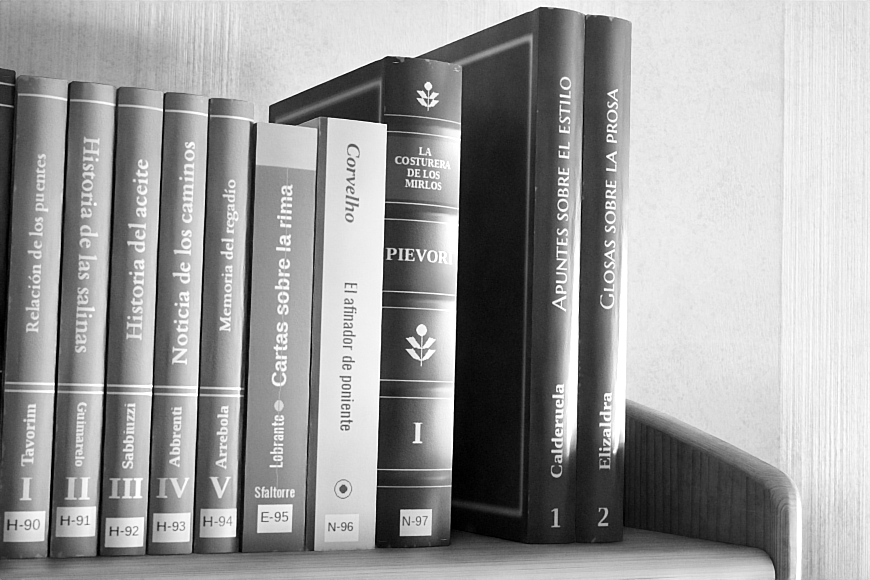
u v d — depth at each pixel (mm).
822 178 1053
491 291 730
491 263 732
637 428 789
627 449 796
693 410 992
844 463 1050
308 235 642
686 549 683
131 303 604
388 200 665
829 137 1058
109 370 601
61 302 594
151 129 612
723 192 1012
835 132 1061
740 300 1015
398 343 662
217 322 621
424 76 673
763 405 1019
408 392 661
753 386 1016
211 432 618
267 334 631
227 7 855
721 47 1017
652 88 989
